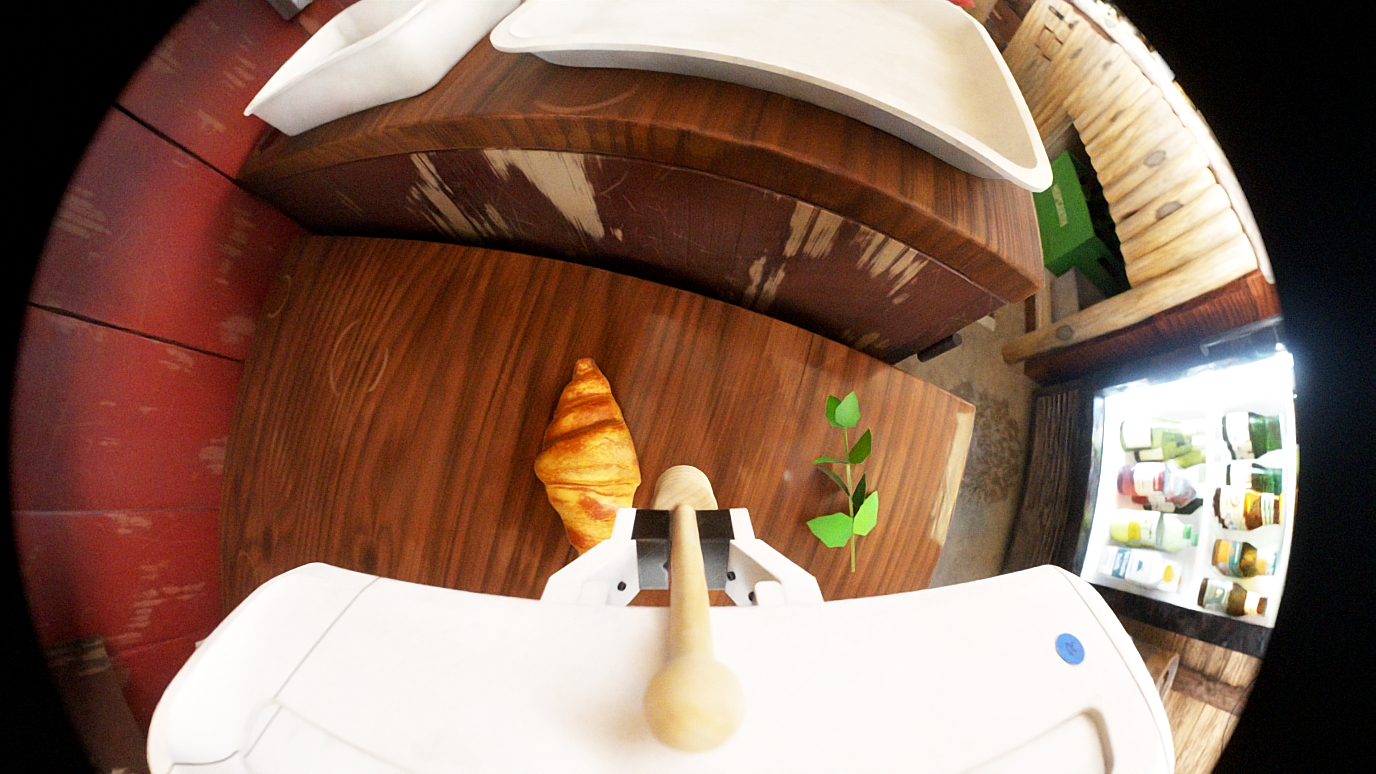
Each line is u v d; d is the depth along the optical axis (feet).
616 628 0.197
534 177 0.650
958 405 0.791
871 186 0.417
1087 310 1.591
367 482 0.905
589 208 0.733
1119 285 1.730
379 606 0.200
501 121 0.482
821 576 0.803
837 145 0.417
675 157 0.509
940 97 0.393
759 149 0.437
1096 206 1.794
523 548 0.859
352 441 0.916
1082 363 1.961
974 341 2.795
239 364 0.999
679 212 0.665
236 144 0.510
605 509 0.747
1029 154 0.299
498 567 0.862
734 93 0.434
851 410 0.688
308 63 0.411
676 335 0.854
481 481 0.875
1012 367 2.744
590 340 0.869
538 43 0.356
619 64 0.427
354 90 0.421
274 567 0.935
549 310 0.882
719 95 0.436
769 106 0.429
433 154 0.592
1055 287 2.306
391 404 0.908
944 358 2.820
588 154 0.552
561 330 0.876
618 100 0.448
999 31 1.596
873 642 0.171
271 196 0.766
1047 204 2.194
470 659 0.173
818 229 0.567
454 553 0.873
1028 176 0.288
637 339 0.861
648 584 0.340
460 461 0.882
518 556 0.860
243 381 0.993
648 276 0.999
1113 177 0.935
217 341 0.847
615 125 0.463
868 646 0.169
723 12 0.435
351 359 0.931
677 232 0.740
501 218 0.858
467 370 0.892
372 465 0.906
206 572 0.930
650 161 0.541
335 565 0.907
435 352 0.903
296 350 0.961
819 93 0.374
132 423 0.496
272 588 0.190
